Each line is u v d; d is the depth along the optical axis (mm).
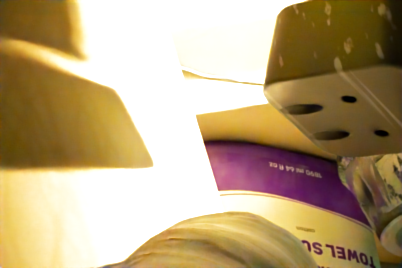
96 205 244
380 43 224
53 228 233
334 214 636
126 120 272
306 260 173
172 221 259
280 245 171
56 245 230
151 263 162
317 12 241
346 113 246
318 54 234
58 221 235
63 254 229
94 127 262
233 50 551
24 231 229
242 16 525
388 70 222
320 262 606
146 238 247
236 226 174
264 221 178
